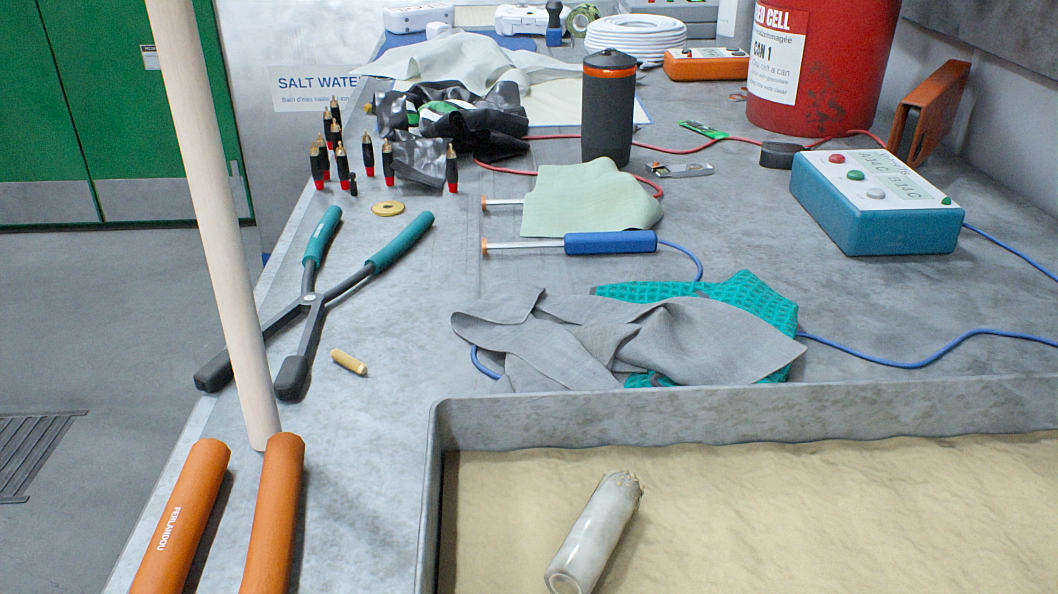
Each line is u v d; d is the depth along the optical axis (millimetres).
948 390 435
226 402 535
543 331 561
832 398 434
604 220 760
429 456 382
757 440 447
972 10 884
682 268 694
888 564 369
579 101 1133
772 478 420
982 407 442
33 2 2498
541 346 549
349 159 940
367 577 406
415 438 500
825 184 746
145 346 2234
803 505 402
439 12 1543
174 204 2858
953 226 693
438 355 581
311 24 2163
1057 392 439
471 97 1035
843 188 730
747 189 847
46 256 2729
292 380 531
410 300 651
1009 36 823
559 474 422
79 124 2698
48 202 2832
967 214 786
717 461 433
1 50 2566
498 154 932
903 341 590
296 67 2218
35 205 2835
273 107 2272
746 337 540
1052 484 412
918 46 1036
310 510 447
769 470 424
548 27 1438
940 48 986
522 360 541
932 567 366
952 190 839
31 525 1651
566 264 703
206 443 464
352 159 940
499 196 838
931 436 451
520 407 427
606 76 845
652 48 1280
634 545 380
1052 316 619
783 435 446
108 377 2106
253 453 490
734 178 875
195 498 428
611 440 442
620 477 387
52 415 1962
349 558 417
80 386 2072
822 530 387
